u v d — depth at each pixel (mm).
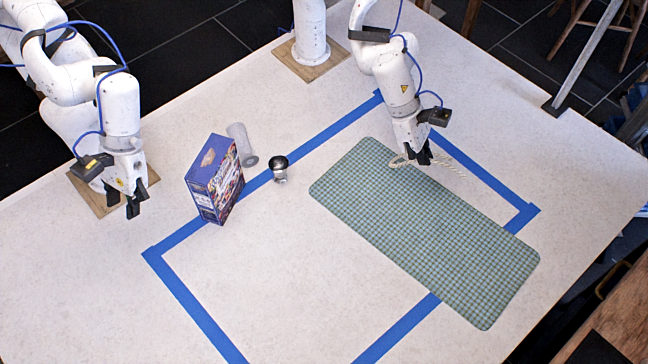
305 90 1535
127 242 1261
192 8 2844
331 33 1671
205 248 1252
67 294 1188
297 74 1562
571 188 1348
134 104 925
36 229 1280
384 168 1378
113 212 1307
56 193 1337
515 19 2798
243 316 1160
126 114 921
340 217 1296
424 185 1348
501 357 1112
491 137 1439
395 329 1145
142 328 1145
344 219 1293
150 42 2695
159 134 1444
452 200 1323
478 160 1396
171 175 1368
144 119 1477
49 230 1278
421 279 1206
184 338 1133
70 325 1149
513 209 1313
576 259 1238
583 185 1353
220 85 1546
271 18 2800
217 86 1543
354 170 1374
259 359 1109
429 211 1306
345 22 1700
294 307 1172
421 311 1167
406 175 1365
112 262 1232
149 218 1297
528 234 1274
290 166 1385
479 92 1532
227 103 1507
